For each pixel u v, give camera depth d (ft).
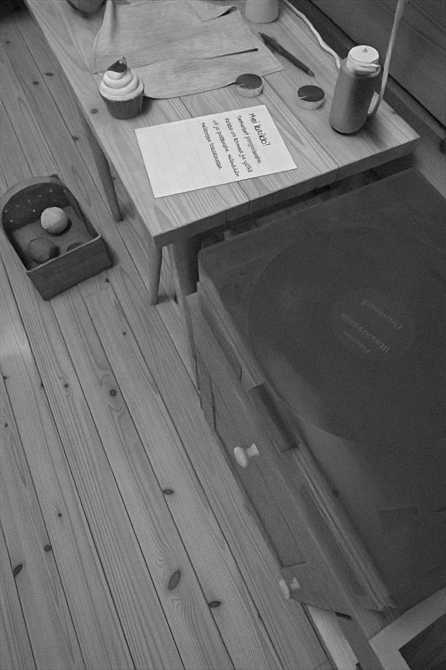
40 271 4.310
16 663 3.254
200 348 2.545
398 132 2.308
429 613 1.638
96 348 4.419
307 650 3.286
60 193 5.063
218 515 3.712
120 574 3.515
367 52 2.016
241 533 3.649
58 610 3.405
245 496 3.406
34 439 4.007
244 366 1.824
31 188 4.798
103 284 4.768
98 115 2.375
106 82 2.226
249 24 2.760
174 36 2.697
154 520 3.695
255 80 2.445
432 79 2.184
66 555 3.578
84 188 5.406
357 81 2.033
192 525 3.677
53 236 5.050
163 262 4.898
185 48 2.617
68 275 4.580
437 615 1.635
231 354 1.915
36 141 5.787
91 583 3.487
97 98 2.439
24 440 4.003
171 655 3.273
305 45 2.658
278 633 3.335
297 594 2.906
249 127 2.322
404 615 1.636
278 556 3.152
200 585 3.540
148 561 3.556
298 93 2.387
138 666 3.245
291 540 2.314
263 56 2.603
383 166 2.744
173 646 3.298
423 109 2.336
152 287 4.395
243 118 2.355
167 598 3.439
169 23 2.761
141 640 3.317
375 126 2.329
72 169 5.554
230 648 3.293
